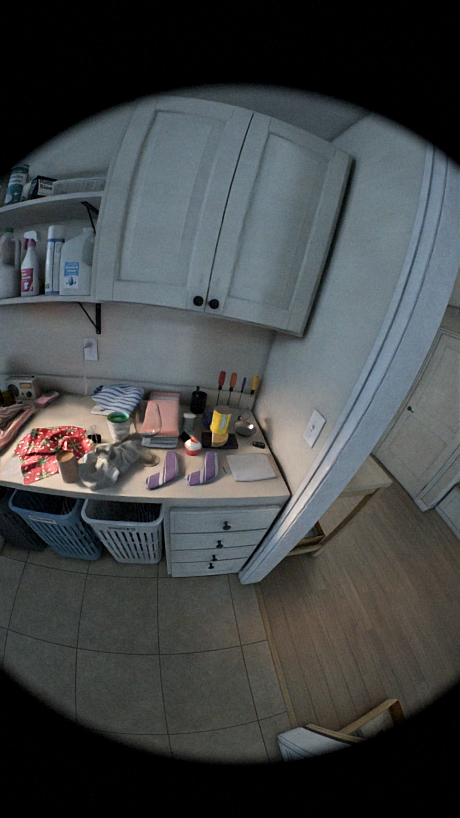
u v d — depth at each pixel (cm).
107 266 46.6
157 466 70.4
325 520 172.7
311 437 66.3
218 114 23.1
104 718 30.9
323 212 46.6
